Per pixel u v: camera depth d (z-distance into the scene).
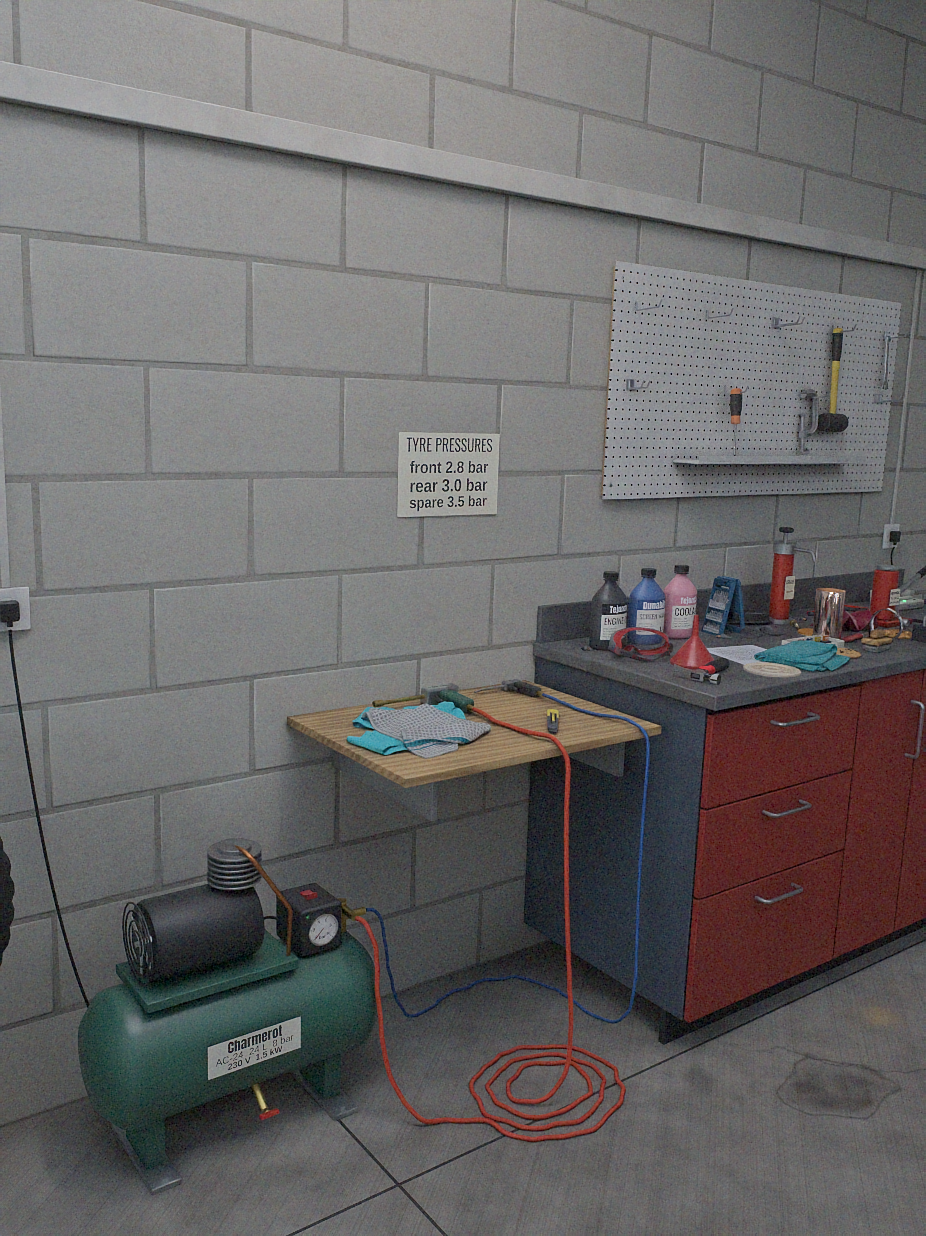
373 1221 2.028
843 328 3.403
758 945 2.671
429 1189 2.115
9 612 2.049
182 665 2.313
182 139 2.123
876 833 2.905
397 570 2.599
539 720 2.513
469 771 2.179
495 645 2.820
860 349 3.473
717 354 3.086
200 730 2.364
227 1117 2.310
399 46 2.364
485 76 2.506
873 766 2.839
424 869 2.806
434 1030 2.659
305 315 2.342
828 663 2.687
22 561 2.083
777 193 3.155
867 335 3.482
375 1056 2.545
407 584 2.621
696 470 3.117
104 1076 2.018
